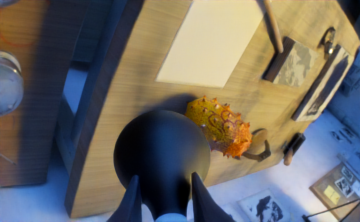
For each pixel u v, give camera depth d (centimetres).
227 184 83.3
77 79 95.7
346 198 110.9
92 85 45.6
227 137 37.7
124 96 34.9
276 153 92.6
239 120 38.8
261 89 54.4
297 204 90.6
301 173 113.9
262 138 68.8
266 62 48.7
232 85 47.3
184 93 41.4
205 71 40.6
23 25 29.3
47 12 30.3
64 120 58.5
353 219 56.1
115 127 37.8
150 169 13.9
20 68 32.0
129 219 10.3
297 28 47.2
